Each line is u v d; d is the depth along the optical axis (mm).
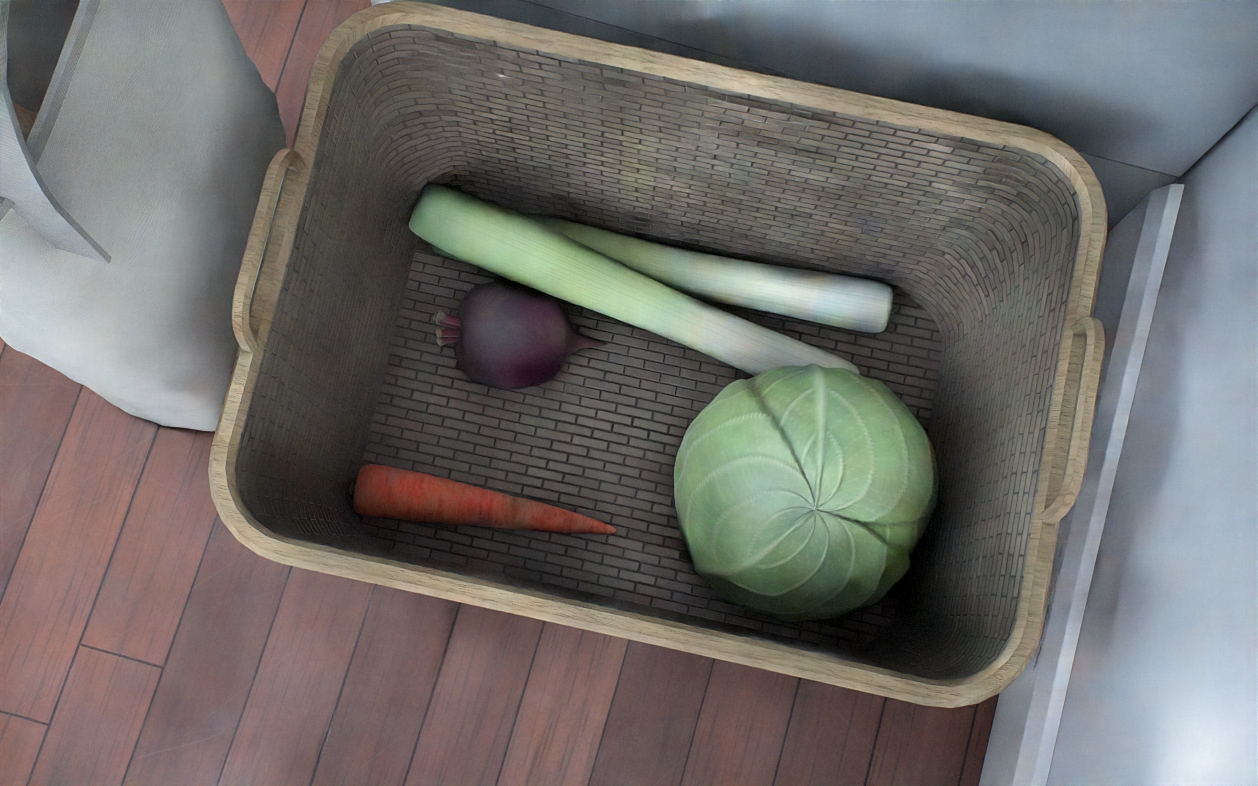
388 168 958
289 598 999
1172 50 815
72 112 638
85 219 683
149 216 751
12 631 994
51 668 990
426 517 983
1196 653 712
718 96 848
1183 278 898
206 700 986
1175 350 873
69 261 685
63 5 797
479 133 948
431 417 1015
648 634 774
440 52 868
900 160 869
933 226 938
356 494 977
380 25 841
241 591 1000
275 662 991
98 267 721
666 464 1010
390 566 780
